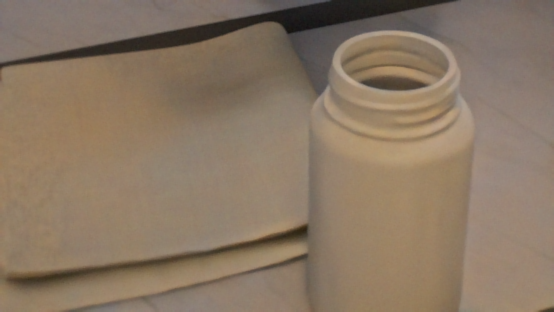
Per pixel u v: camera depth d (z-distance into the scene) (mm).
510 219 460
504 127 508
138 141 493
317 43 562
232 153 486
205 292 428
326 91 392
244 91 518
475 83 534
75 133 498
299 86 513
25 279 430
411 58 400
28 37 568
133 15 583
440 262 394
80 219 454
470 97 526
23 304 419
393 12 584
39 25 576
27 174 476
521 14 582
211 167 479
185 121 505
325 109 390
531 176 481
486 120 512
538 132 505
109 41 564
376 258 388
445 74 392
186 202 462
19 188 469
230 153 486
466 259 441
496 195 471
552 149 495
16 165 480
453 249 396
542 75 539
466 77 538
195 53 548
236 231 441
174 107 513
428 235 386
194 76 532
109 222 452
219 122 503
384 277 391
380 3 591
